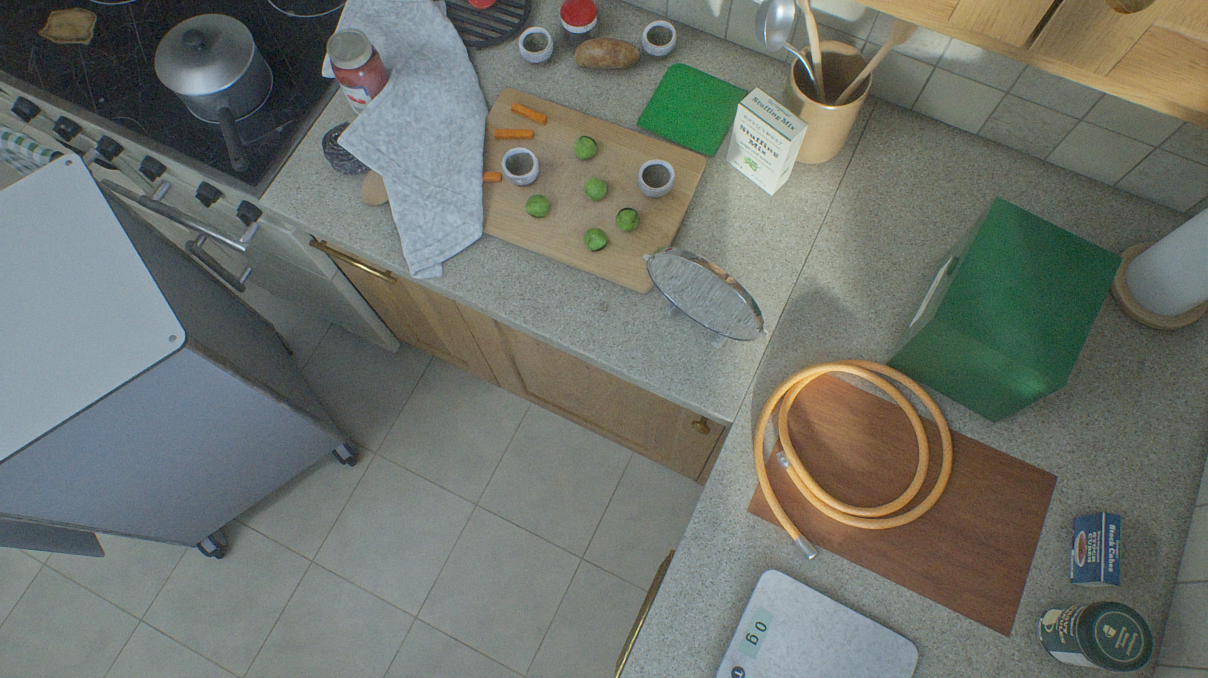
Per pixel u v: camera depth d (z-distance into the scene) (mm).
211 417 1475
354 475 2024
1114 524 1003
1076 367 1148
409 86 1274
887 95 1292
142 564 1957
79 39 1373
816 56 1166
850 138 1284
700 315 1140
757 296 1193
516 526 1975
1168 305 1130
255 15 1385
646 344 1170
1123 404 1129
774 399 1124
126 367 1207
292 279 1768
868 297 1190
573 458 2030
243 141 1298
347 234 1239
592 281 1205
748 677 999
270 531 1980
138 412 1317
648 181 1219
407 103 1275
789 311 1184
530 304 1194
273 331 2050
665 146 1258
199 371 1335
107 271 1262
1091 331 1166
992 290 986
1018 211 1023
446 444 2047
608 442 2043
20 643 1900
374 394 2096
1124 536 1068
